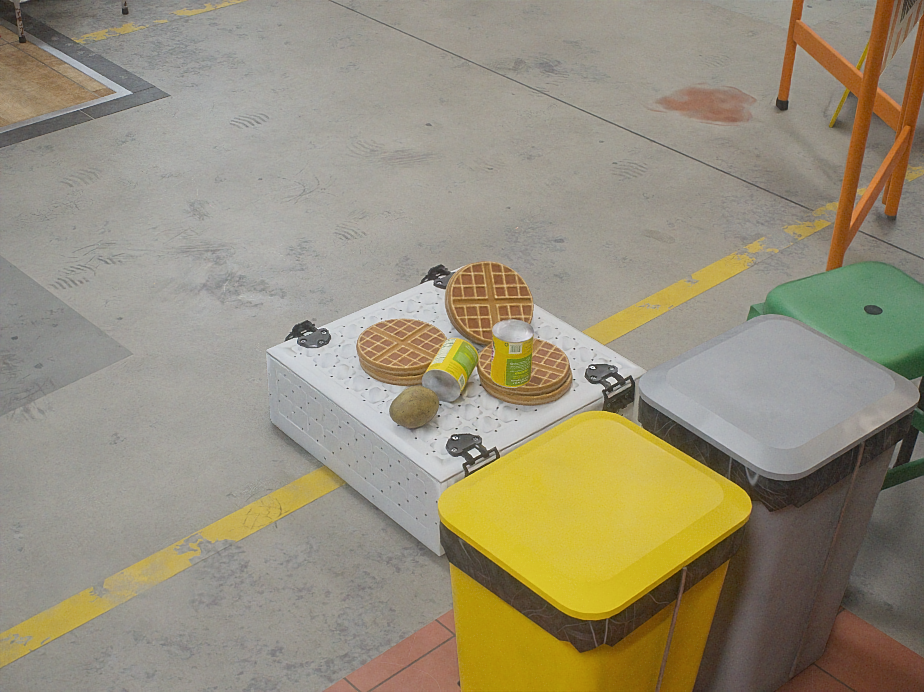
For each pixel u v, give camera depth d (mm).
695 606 1892
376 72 4392
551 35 4684
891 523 2663
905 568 2560
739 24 4808
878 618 2452
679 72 4448
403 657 2350
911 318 2420
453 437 2541
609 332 3188
